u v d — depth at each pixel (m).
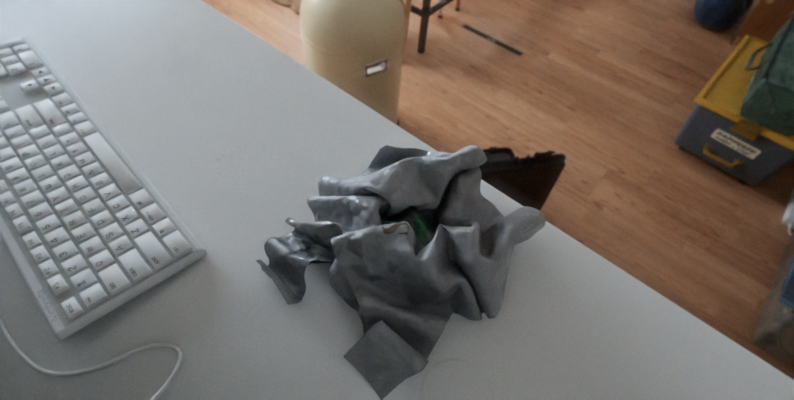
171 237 0.432
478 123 2.152
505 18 2.672
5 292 0.414
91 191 0.456
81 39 0.633
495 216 0.477
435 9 2.312
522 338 0.404
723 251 1.778
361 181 0.423
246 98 0.574
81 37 0.636
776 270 1.736
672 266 1.732
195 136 0.533
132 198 0.456
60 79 0.565
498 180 1.455
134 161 0.508
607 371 0.389
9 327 0.395
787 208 1.897
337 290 0.403
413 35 2.545
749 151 1.833
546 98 2.271
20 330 0.394
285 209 0.477
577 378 0.385
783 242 1.812
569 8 2.756
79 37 0.636
